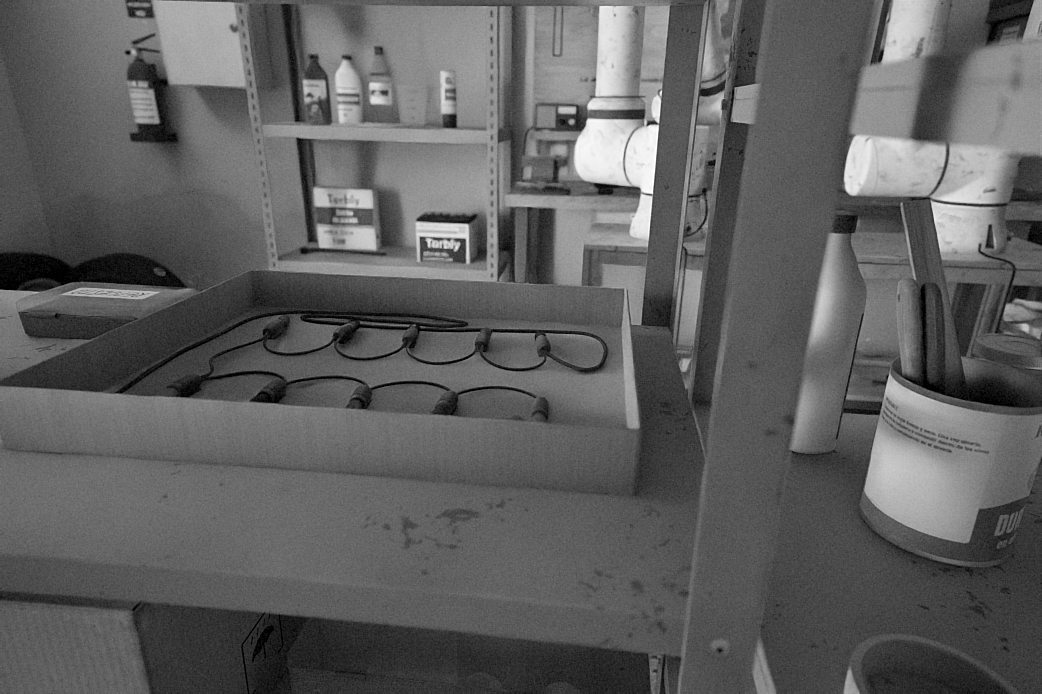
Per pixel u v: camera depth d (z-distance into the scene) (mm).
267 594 357
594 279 1690
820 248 257
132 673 517
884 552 540
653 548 379
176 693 555
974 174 1547
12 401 459
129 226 2993
